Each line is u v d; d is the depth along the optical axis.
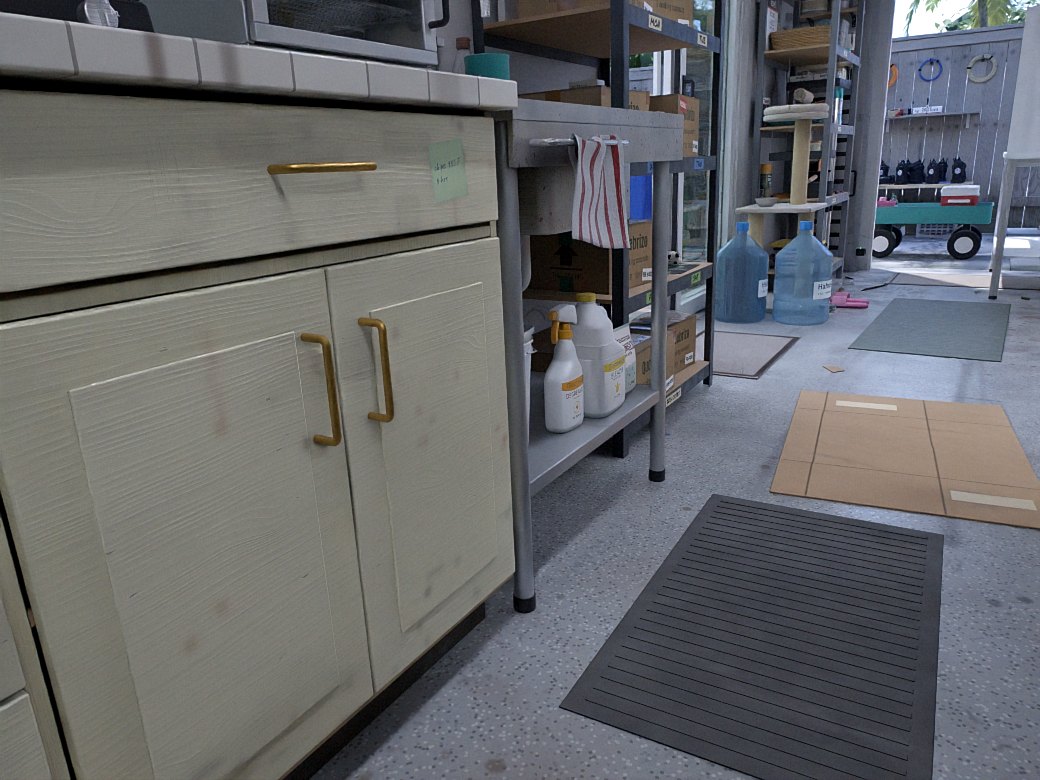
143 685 0.696
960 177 6.707
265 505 0.795
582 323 1.616
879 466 1.942
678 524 1.693
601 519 1.733
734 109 4.137
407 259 0.950
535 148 1.168
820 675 1.173
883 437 2.138
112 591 0.661
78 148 0.595
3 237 0.557
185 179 0.677
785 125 4.208
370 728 1.112
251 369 0.759
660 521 1.711
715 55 2.418
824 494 1.797
